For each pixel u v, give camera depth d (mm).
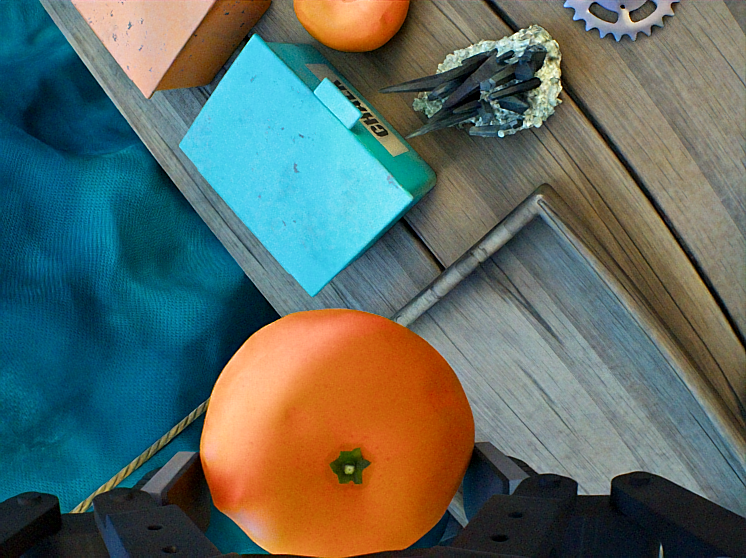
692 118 273
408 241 371
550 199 295
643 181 298
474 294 358
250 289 619
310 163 306
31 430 427
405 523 121
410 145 347
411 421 118
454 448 122
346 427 117
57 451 436
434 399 123
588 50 283
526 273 339
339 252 319
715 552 67
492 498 87
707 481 334
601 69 284
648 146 289
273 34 354
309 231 322
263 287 434
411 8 313
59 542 89
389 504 118
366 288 397
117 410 486
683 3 252
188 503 123
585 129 301
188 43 315
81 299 480
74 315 462
